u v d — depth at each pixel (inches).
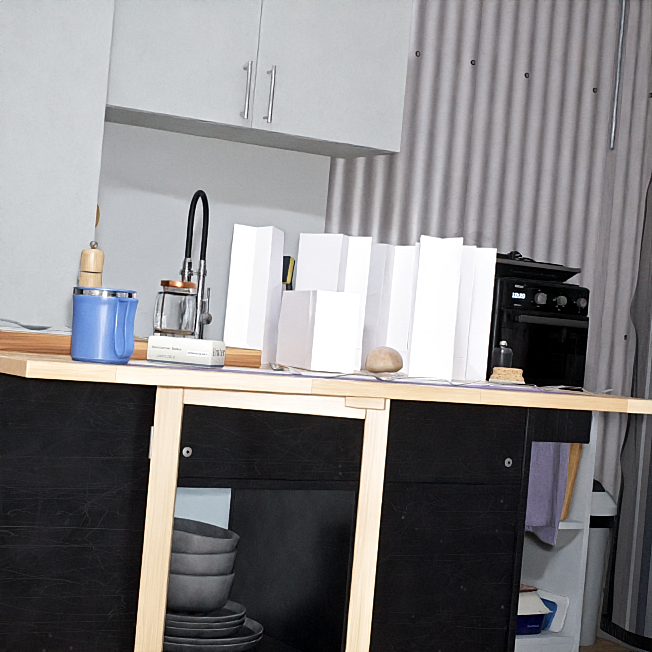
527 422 107.31
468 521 105.33
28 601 88.17
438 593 104.22
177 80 157.61
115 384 90.50
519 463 107.37
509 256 186.52
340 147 172.30
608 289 204.99
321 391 82.84
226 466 94.94
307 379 82.34
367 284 117.91
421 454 102.83
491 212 196.19
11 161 141.23
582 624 193.58
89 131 145.19
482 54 194.69
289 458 97.34
